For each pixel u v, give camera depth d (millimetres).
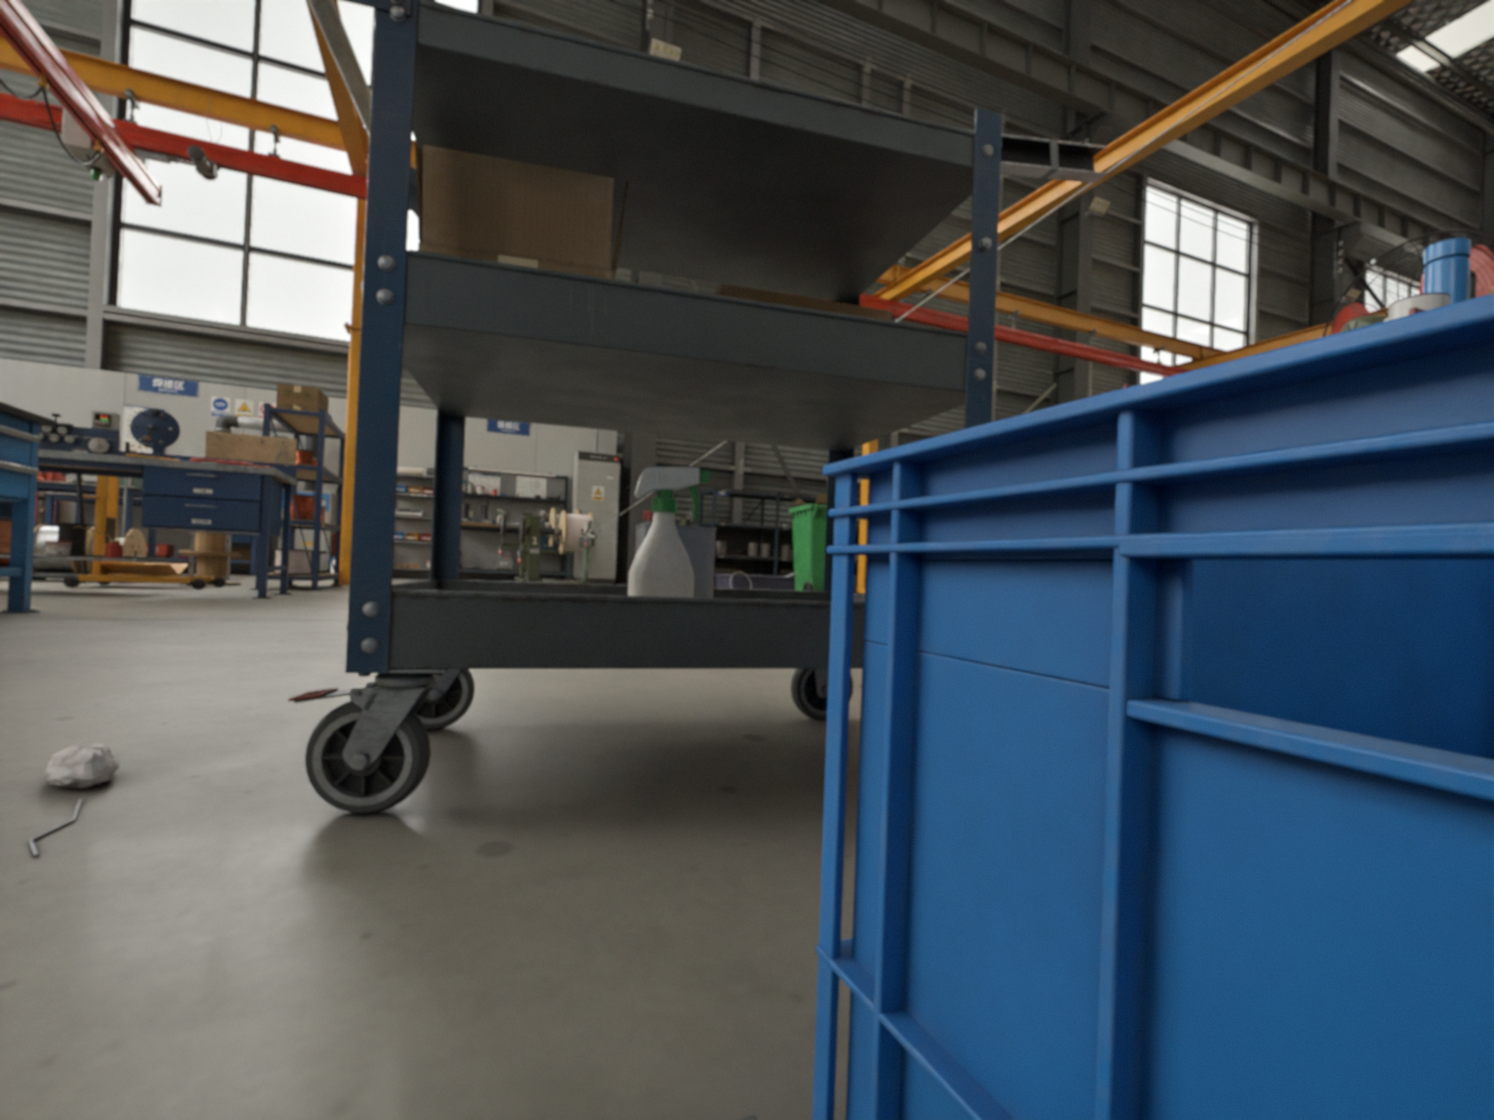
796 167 912
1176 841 142
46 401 7978
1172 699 144
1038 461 180
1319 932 118
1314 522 121
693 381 894
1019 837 181
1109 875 146
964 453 206
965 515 205
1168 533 136
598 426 1205
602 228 892
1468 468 103
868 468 241
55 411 8010
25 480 2716
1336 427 119
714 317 804
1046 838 172
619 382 912
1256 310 17103
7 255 8005
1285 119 17835
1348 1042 114
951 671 208
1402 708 400
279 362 9080
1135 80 15605
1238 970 130
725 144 869
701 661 799
